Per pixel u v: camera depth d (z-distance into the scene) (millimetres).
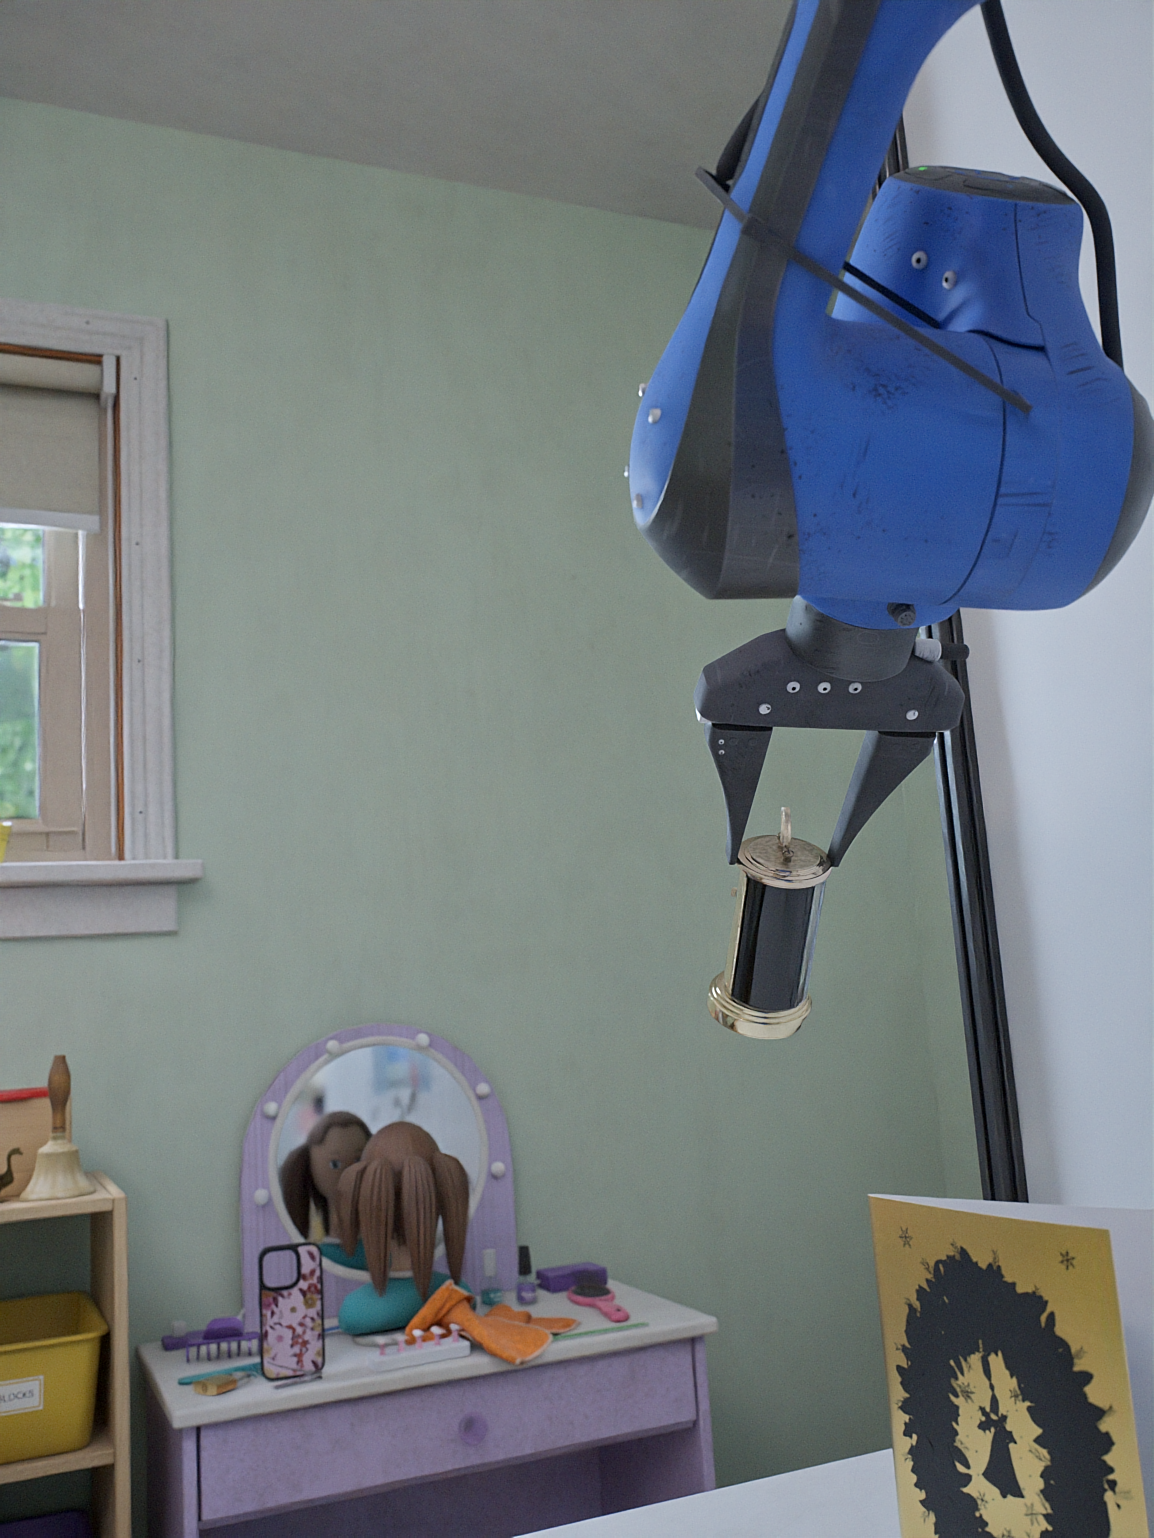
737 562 460
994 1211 528
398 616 2195
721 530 451
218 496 2113
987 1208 530
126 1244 1546
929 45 394
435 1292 1770
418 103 2170
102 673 2030
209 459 2118
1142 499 467
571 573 2334
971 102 897
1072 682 811
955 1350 515
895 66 393
